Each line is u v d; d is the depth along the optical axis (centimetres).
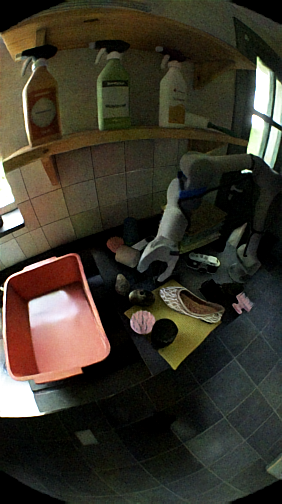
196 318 53.5
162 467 42.7
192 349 45.7
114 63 18.7
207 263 64.3
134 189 70.0
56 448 44.9
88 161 51.7
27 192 46.6
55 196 53.8
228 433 61.9
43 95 17.3
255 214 44.1
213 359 115.1
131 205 75.0
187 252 76.1
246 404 79.5
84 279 46.6
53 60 18.3
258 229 46.0
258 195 136.2
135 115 47.5
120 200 70.2
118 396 93.8
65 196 56.0
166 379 105.3
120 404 88.9
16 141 33.0
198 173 30.0
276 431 45.4
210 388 96.7
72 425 68.3
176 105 31.8
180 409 85.8
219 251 74.5
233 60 22.6
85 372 39.4
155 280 62.1
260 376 95.9
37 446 38.9
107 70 19.7
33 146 24.2
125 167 61.1
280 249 209.5
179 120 35.6
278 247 212.0
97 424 73.3
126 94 25.6
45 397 30.5
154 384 102.3
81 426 69.4
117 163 58.0
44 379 25.4
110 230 77.1
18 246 56.5
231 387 94.4
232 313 54.2
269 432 48.2
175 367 41.7
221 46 15.7
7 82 15.4
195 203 35.9
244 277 63.4
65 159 46.8
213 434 64.3
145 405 89.2
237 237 179.0
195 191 33.0
